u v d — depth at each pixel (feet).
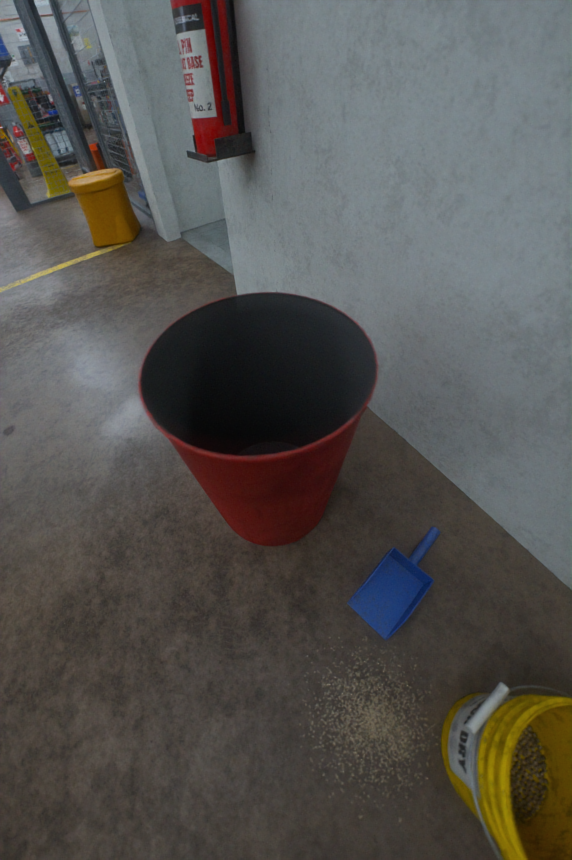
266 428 2.795
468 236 1.607
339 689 1.863
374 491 2.704
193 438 2.117
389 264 2.157
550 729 1.504
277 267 3.414
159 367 1.616
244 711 1.822
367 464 2.872
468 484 2.535
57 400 3.673
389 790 1.540
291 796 1.556
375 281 2.349
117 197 5.979
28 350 4.381
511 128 1.211
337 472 1.736
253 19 1.957
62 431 3.361
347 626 2.087
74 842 1.458
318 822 1.481
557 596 2.061
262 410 2.600
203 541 2.534
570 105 1.027
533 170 1.226
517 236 1.410
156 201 5.759
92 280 5.603
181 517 2.674
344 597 2.205
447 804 1.479
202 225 6.880
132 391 3.670
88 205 5.886
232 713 1.819
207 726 1.782
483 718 1.322
